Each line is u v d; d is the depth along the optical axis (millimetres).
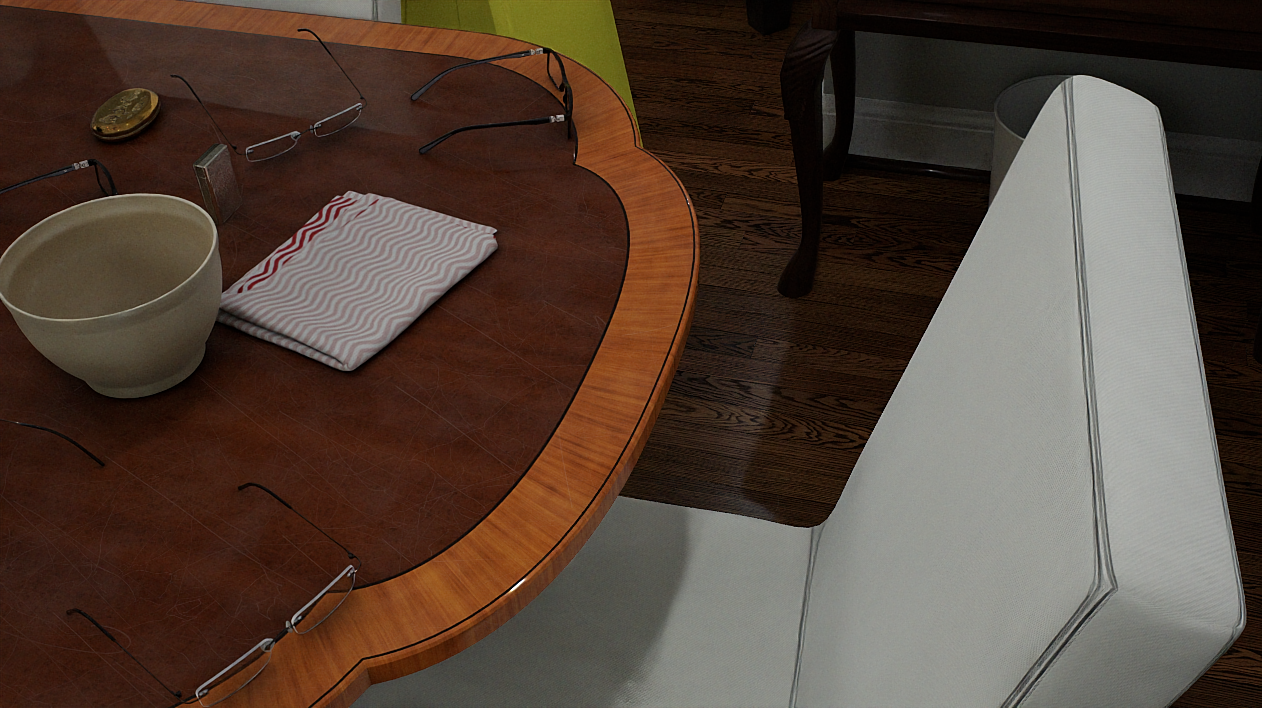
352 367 1051
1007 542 715
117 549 931
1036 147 918
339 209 1222
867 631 948
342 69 1350
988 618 708
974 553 763
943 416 928
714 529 1280
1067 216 814
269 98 1389
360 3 1545
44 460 1000
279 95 1393
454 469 975
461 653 1182
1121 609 600
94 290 1092
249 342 1093
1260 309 2234
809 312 2279
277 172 1283
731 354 2207
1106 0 1859
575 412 1014
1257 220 2372
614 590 1227
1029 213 880
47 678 851
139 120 1337
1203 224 2417
